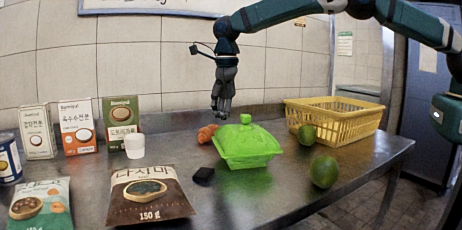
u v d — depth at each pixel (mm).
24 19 535
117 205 353
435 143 1686
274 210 424
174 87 909
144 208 359
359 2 425
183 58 900
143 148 645
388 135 896
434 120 401
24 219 242
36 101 636
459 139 288
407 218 1428
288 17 522
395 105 2052
